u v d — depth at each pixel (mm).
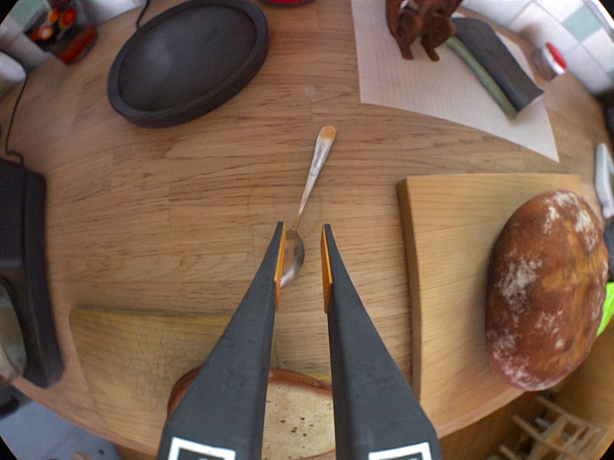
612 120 238
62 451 425
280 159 198
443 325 180
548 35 207
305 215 197
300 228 196
